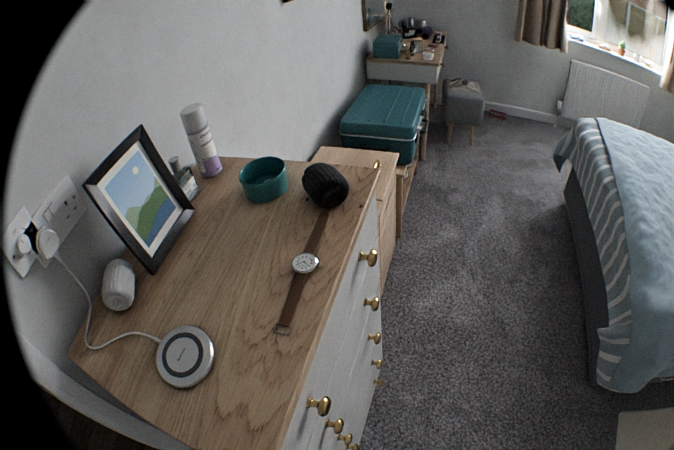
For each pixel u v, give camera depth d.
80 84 0.358
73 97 0.352
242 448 0.318
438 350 1.435
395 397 1.293
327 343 0.521
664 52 1.915
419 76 1.918
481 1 2.226
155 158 0.506
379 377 1.359
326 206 0.578
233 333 0.431
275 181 0.593
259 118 1.013
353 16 1.625
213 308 0.459
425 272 1.735
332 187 0.559
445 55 2.701
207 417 0.343
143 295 0.472
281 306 0.463
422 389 1.311
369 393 1.116
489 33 2.429
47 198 0.341
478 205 2.069
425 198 2.126
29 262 0.306
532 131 2.731
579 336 1.403
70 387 0.369
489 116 2.905
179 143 0.684
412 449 1.127
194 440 0.317
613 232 1.163
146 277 0.499
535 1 1.949
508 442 1.102
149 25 0.468
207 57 0.691
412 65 1.874
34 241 0.317
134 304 0.459
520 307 1.556
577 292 1.582
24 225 0.292
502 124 2.802
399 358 1.418
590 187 1.466
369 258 0.634
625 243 1.035
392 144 1.545
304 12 1.102
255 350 0.414
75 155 0.395
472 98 2.219
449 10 2.370
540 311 1.529
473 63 2.685
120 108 0.478
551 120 2.835
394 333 1.505
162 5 0.475
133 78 0.486
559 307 1.532
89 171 0.438
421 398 1.283
